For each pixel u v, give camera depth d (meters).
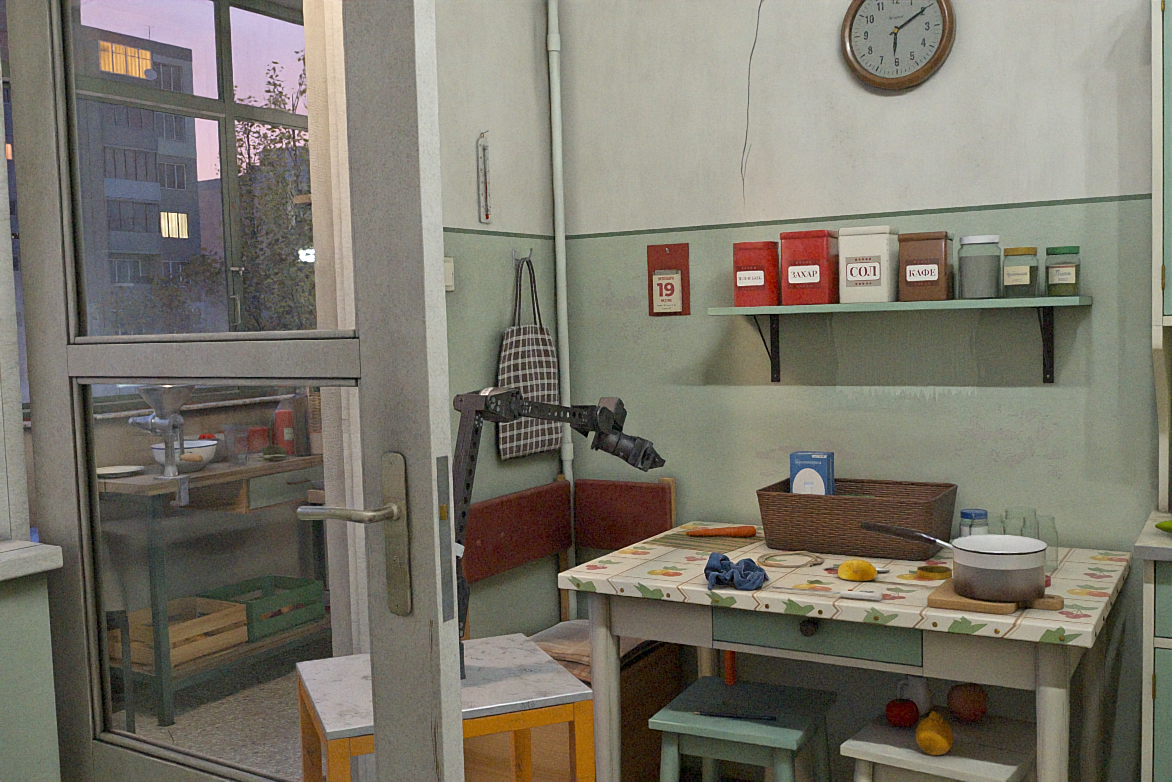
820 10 2.712
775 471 2.858
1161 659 2.014
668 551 2.597
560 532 3.051
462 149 2.768
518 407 2.278
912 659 2.082
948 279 2.491
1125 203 2.405
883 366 2.698
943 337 2.621
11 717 1.779
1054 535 2.529
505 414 2.236
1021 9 2.482
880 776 2.206
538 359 2.992
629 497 3.013
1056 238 2.481
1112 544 2.468
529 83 3.016
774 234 2.814
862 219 2.698
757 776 2.947
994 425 2.578
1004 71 2.510
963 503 2.626
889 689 2.749
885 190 2.665
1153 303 2.122
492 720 1.938
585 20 3.042
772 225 2.815
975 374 2.590
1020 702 2.593
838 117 2.710
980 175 2.553
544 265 3.086
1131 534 2.447
